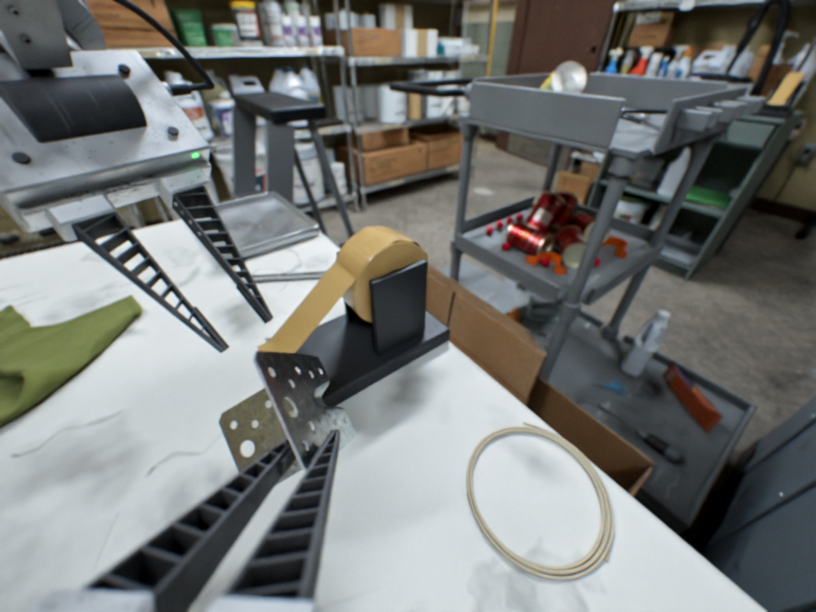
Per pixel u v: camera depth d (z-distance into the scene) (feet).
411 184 10.014
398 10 7.491
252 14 5.454
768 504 2.146
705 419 3.004
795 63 6.582
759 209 8.500
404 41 7.243
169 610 0.283
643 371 3.585
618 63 8.837
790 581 1.508
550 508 0.916
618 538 0.862
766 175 5.863
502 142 13.007
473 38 13.144
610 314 5.287
